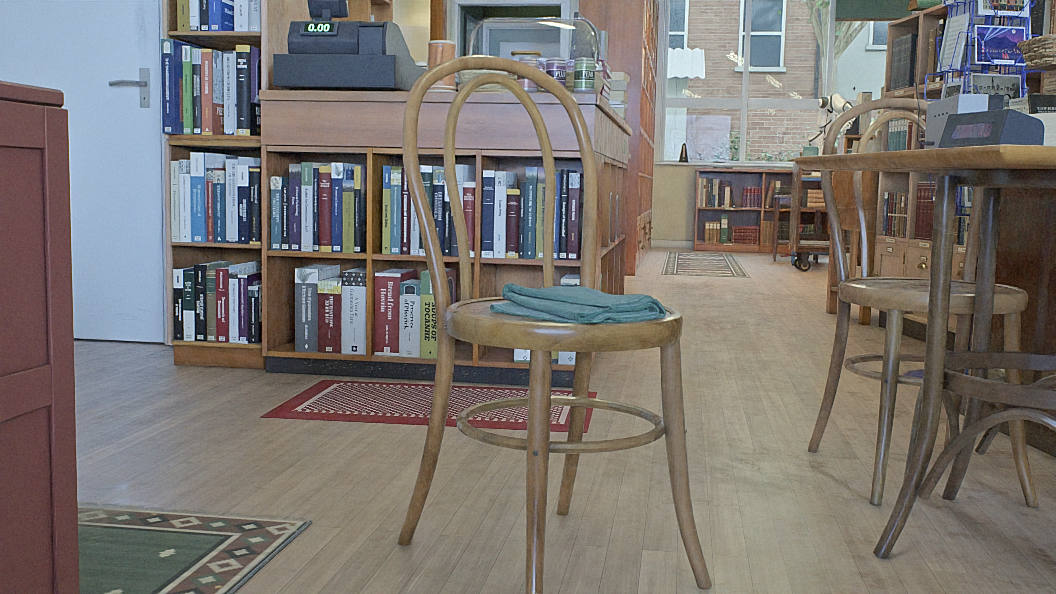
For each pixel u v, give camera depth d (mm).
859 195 2524
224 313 3569
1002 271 2907
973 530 2046
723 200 10858
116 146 4012
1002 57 3445
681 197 11386
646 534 1975
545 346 1547
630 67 7537
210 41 3628
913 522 2086
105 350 3897
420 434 2715
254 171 3503
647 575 1767
